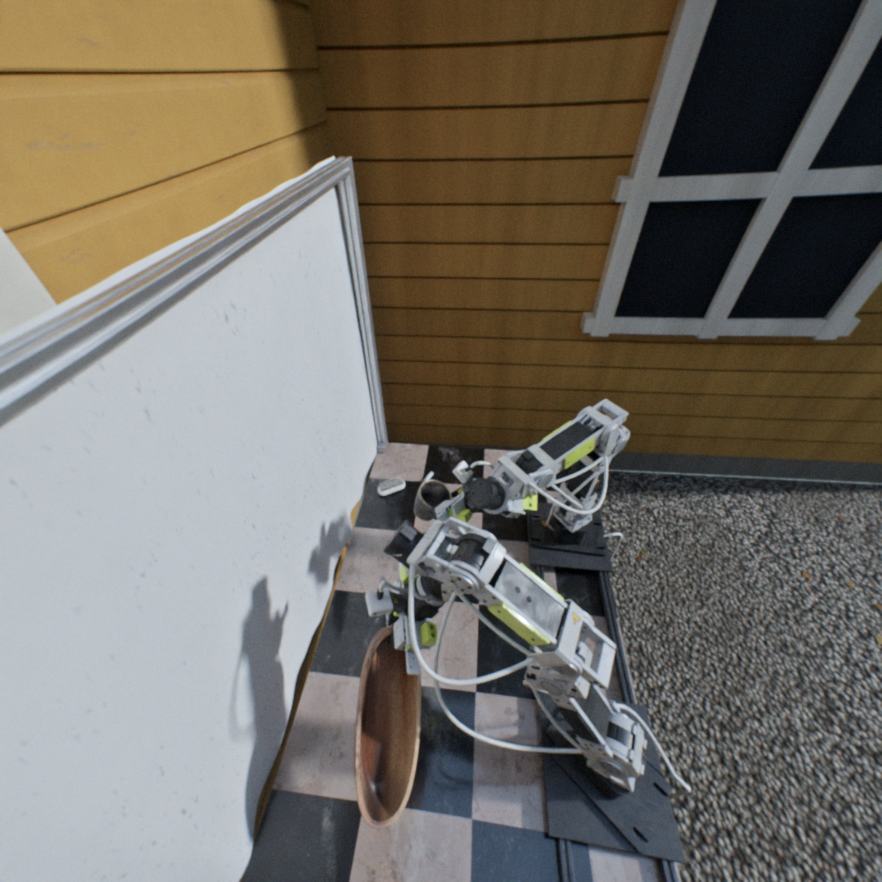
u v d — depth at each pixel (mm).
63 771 394
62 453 369
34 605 365
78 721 410
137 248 670
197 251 465
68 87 569
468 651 1000
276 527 795
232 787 709
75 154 571
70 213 572
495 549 560
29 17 518
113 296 382
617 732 699
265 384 700
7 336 323
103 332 362
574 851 753
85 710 419
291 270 777
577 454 859
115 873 474
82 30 583
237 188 939
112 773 449
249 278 633
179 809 559
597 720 681
